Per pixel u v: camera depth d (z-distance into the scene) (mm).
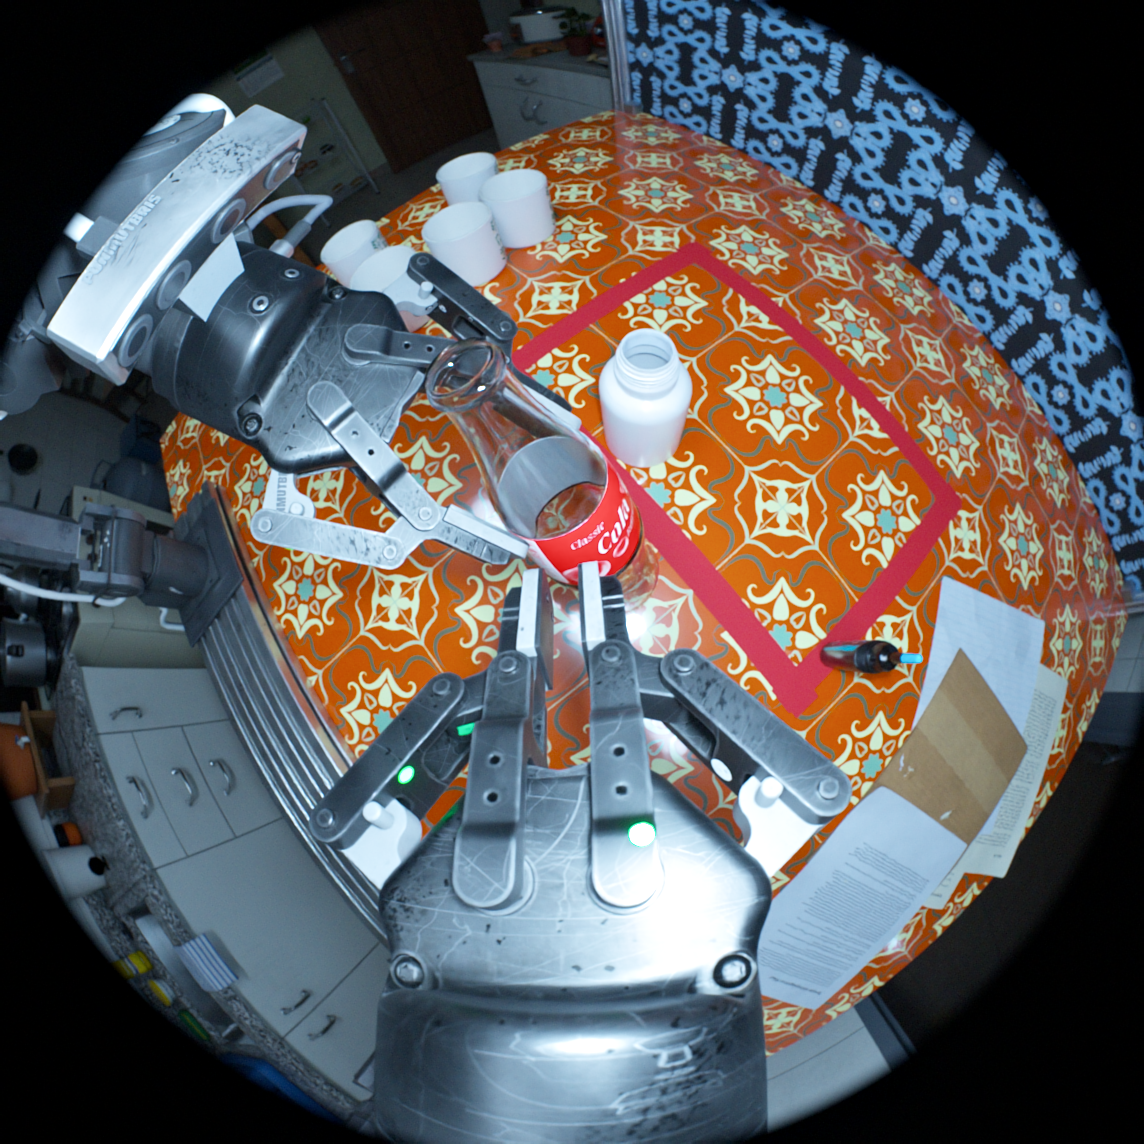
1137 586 227
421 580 417
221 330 95
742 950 53
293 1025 445
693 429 403
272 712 376
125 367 63
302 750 365
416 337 143
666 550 388
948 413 363
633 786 79
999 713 297
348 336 130
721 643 369
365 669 411
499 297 463
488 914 66
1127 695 279
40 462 925
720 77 341
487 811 79
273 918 691
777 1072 307
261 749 372
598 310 440
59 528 206
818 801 71
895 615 345
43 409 968
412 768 98
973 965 707
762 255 428
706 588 378
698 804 347
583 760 369
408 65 1135
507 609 140
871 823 309
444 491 428
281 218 1747
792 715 348
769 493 383
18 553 157
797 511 376
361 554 144
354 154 1502
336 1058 432
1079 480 308
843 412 384
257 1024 365
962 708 310
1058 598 300
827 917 298
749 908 59
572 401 425
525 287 461
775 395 397
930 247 344
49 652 621
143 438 1600
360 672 411
